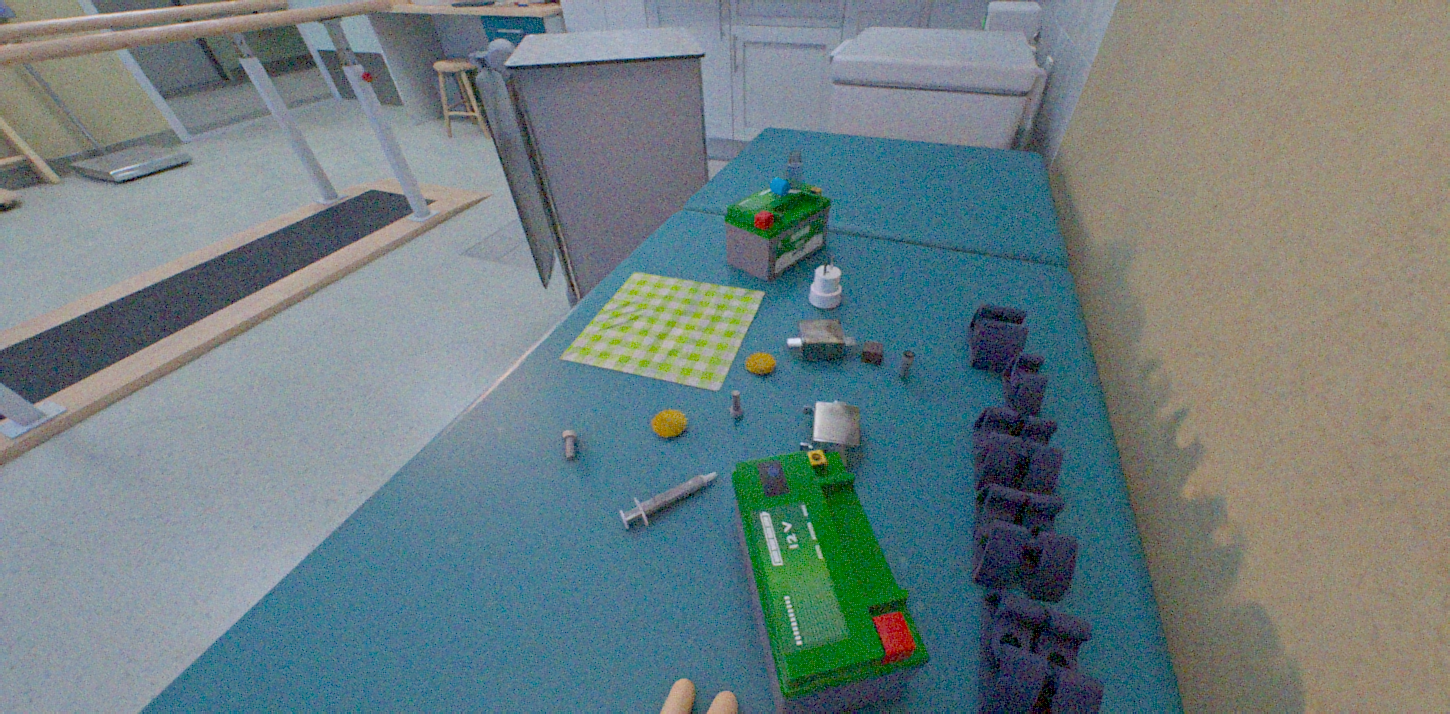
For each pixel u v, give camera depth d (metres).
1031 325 0.622
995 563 0.363
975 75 1.127
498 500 0.443
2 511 1.245
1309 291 0.359
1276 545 0.337
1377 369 0.297
